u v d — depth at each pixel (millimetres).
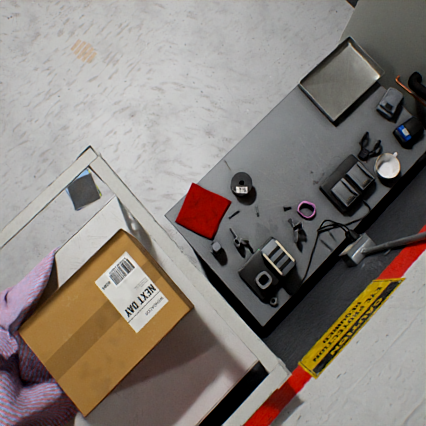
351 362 847
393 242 1226
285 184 1854
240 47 2943
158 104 2867
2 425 968
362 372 768
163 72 2907
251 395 831
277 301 1769
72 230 2717
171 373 1169
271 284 1747
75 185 2758
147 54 2929
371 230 1786
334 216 1832
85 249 1225
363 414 647
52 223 2723
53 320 997
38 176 2776
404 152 1883
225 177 1857
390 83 2077
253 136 1890
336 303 1311
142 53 2930
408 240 1130
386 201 2057
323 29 2972
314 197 1845
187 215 1818
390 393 630
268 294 1773
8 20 2968
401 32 1789
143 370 1170
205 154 2809
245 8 2995
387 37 1875
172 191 2765
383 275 1137
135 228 1237
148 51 2933
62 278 1211
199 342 1184
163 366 1172
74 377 975
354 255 1493
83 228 1236
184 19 2977
